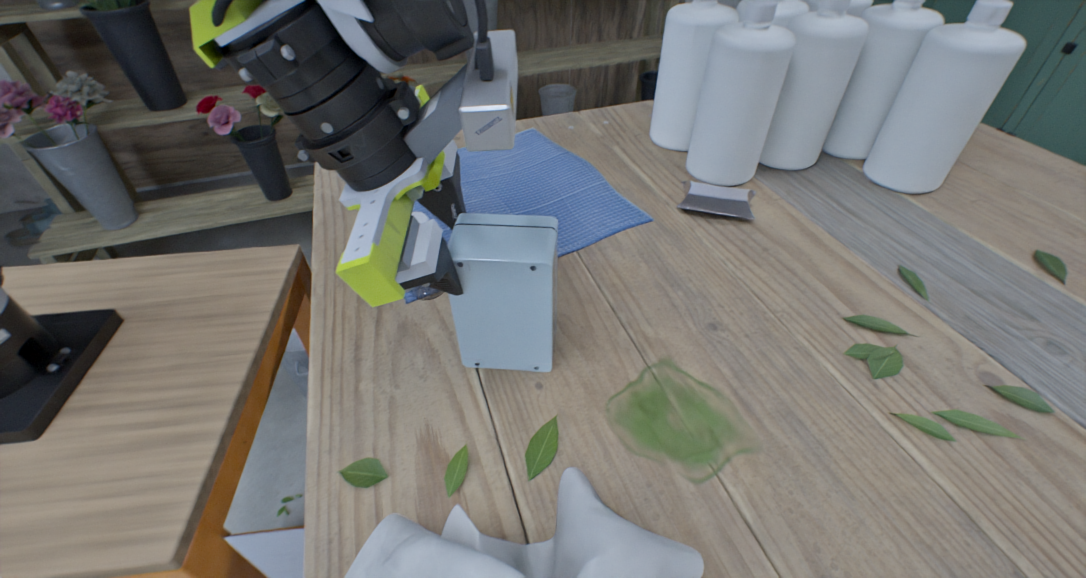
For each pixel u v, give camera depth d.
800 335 0.449
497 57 0.272
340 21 0.224
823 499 0.338
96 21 1.567
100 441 0.397
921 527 0.323
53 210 2.213
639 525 0.328
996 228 0.563
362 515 0.337
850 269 0.516
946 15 2.369
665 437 0.375
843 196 0.620
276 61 0.228
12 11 1.700
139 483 0.370
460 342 0.408
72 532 0.344
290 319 0.551
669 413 0.392
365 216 0.283
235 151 2.468
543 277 0.348
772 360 0.429
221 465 0.400
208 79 2.236
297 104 0.256
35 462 0.385
